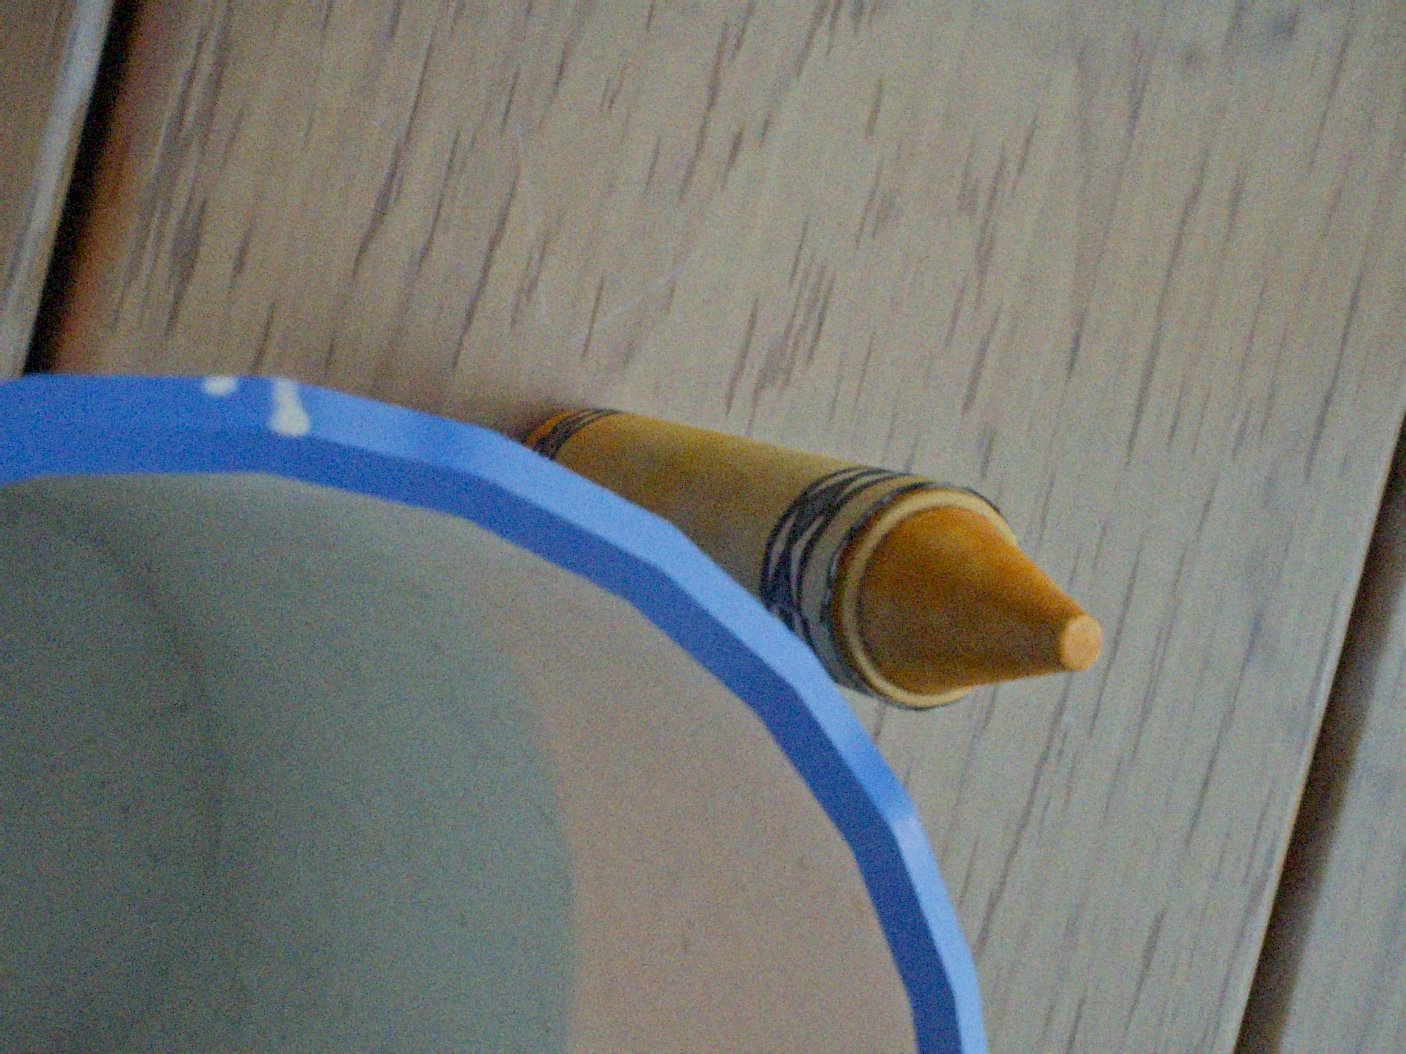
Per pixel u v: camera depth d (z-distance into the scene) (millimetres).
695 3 211
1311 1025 263
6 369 189
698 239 215
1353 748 261
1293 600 253
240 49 193
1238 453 247
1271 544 250
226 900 193
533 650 123
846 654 155
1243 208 242
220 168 194
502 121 205
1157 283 239
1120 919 249
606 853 136
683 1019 134
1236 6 238
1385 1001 268
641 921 136
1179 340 241
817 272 221
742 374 219
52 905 191
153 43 191
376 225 201
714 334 217
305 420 94
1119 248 236
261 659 176
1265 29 240
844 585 153
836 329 223
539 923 148
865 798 109
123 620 190
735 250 217
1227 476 246
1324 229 247
